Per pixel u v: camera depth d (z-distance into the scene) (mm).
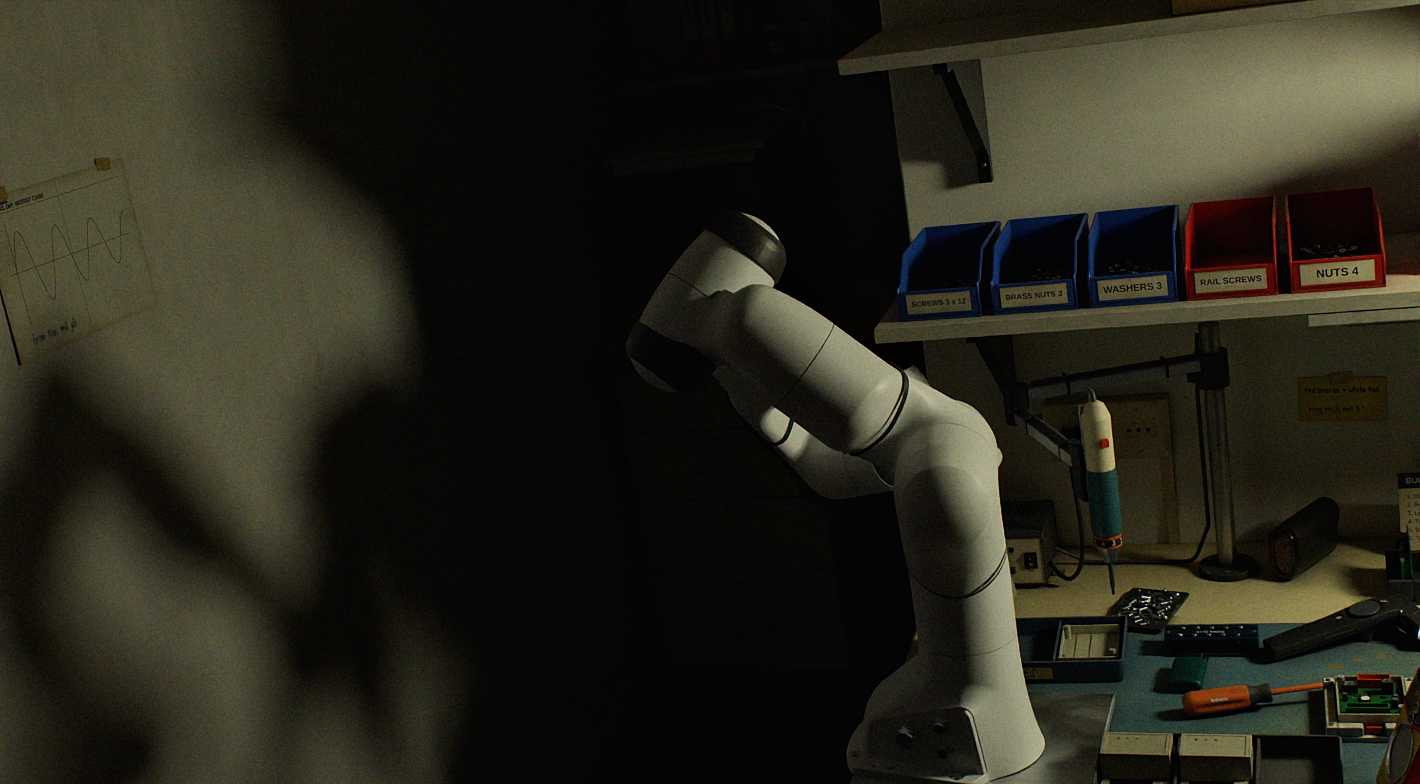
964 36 2127
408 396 3133
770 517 3947
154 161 2475
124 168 2411
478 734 3308
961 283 2291
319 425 2845
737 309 1828
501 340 3512
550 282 3760
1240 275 2057
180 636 2463
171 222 2504
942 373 2479
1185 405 2385
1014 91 2328
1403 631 2088
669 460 3983
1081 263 2193
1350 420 2316
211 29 2628
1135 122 2291
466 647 3284
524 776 3485
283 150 2795
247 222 2686
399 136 3163
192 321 2536
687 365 1887
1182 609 2244
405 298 3146
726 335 1831
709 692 4214
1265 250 2232
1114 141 2307
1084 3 2266
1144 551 2435
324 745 2798
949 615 1866
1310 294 2032
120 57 2418
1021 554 2365
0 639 2127
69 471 2264
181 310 2513
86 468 2296
